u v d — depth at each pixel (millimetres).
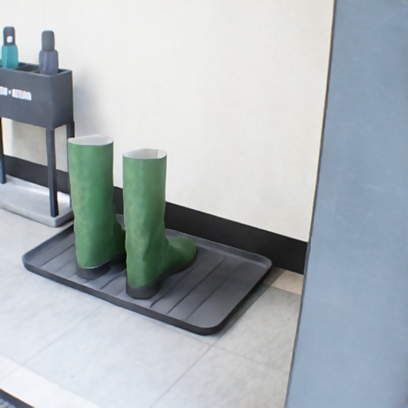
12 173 2212
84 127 1966
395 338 762
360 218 732
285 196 1690
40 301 1574
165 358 1399
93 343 1434
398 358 769
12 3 1944
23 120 1887
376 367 791
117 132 1905
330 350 819
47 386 1289
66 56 1904
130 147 1900
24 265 1696
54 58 1799
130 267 1562
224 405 1266
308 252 799
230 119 1693
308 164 1622
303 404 875
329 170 732
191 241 1781
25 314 1519
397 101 661
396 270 730
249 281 1691
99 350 1412
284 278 1725
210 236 1859
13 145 2165
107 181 1594
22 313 1522
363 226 734
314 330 821
